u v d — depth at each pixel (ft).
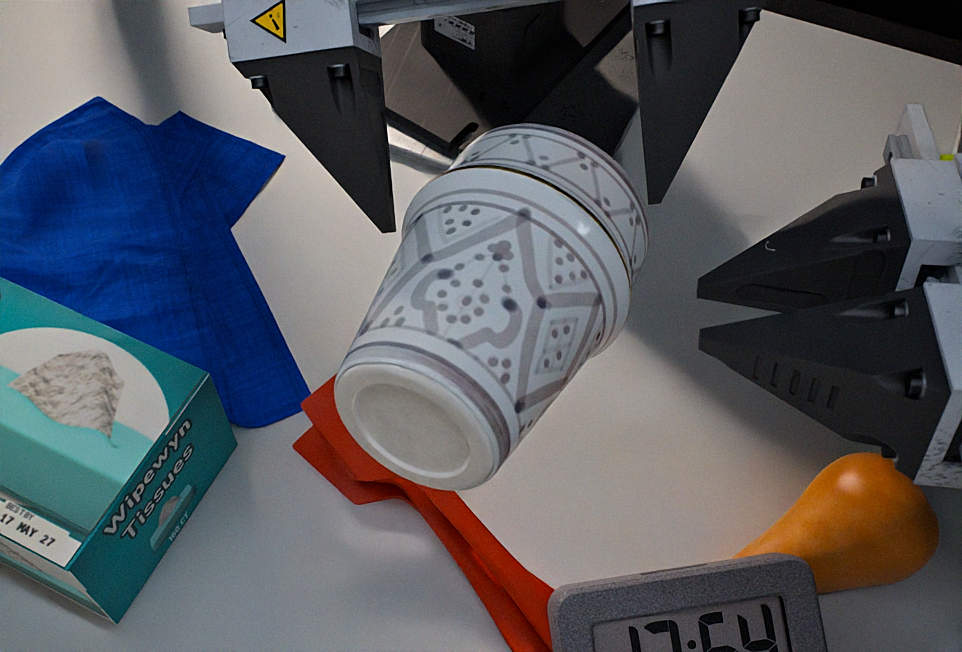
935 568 1.832
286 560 1.833
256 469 1.929
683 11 1.019
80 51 2.538
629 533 1.864
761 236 2.236
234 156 2.343
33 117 2.416
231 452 1.936
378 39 1.183
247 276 2.165
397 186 2.307
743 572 1.612
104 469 1.623
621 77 2.460
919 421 0.913
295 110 1.111
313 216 2.259
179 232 2.206
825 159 2.358
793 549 1.708
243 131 2.395
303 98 1.104
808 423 1.988
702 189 2.307
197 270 2.168
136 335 2.064
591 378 2.040
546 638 1.694
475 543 1.735
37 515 1.582
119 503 1.606
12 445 1.644
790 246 1.081
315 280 2.166
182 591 1.801
